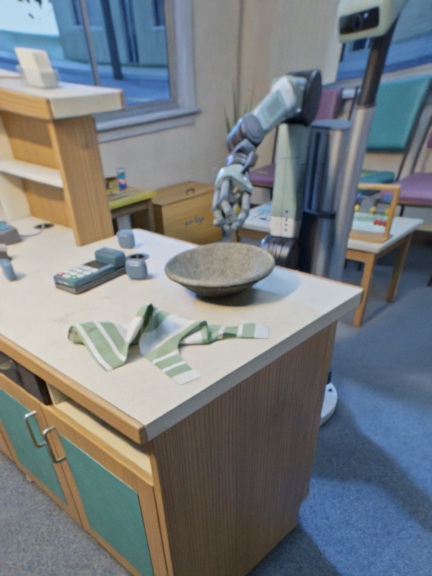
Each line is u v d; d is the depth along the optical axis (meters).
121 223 3.486
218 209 1.121
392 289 2.640
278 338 0.908
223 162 3.934
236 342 0.906
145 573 1.165
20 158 1.573
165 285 1.147
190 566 1.061
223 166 3.952
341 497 1.563
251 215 2.710
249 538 1.245
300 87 1.248
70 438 1.051
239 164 1.123
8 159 1.587
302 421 1.147
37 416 1.147
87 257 1.336
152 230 3.099
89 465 1.048
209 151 3.781
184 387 0.795
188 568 1.058
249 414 0.941
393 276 2.600
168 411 0.746
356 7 1.140
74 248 1.404
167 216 3.272
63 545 1.474
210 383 0.800
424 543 1.405
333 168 1.390
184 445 0.822
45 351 0.920
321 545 1.418
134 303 1.075
